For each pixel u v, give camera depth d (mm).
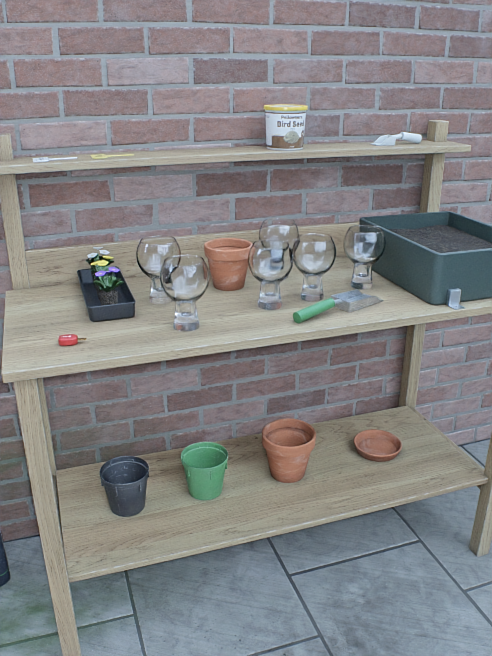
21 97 1509
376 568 1865
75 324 1397
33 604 1729
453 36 1813
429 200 1920
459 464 1868
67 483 1784
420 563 1881
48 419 1781
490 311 1513
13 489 1902
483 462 2362
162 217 1739
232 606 1732
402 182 1944
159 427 1987
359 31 1720
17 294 1579
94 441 1931
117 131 1613
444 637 1627
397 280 1633
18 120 1529
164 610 1717
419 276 1534
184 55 1599
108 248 1653
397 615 1698
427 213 1856
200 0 1557
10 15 1435
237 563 1886
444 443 1973
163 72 1595
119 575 1836
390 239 1640
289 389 2097
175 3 1543
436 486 1771
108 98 1576
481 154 1997
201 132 1684
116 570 1489
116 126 1608
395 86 1817
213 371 1974
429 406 2334
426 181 1917
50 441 1808
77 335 1340
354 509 1681
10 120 1523
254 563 1886
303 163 1814
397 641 1618
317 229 1832
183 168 1705
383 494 1740
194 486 1699
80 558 1509
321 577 1833
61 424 1873
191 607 1728
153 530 1605
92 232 1693
